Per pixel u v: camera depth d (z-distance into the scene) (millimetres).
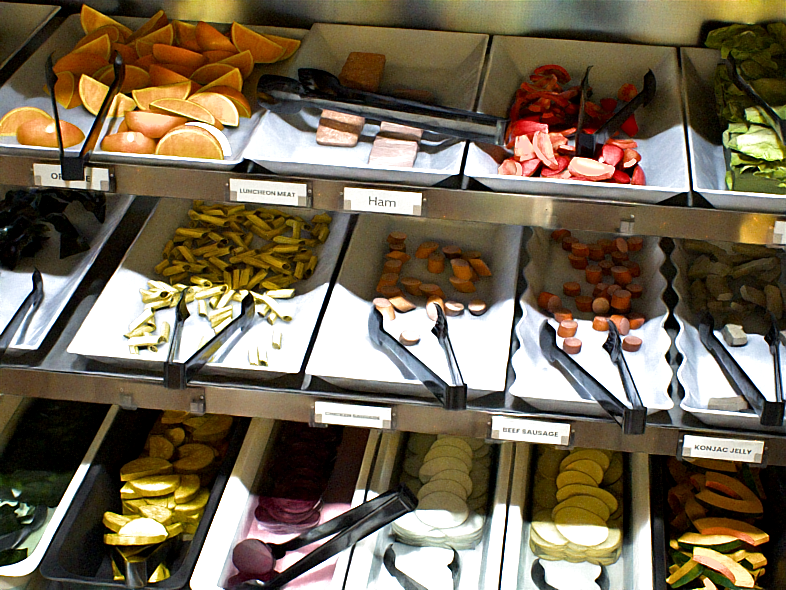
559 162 1726
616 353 1809
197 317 1880
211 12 2119
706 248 2053
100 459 1949
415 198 1678
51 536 1810
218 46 1974
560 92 1905
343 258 2038
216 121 1807
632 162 1703
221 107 1823
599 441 1702
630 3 2044
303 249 2028
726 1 2027
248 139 1755
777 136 1649
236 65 1933
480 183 1720
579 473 2010
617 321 1864
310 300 1881
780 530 1888
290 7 2102
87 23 2055
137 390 1742
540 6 2060
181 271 1952
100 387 1750
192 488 1967
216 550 1812
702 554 1840
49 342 1829
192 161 1694
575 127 1804
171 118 1740
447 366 1797
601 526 1921
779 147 1644
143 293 1906
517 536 1841
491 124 1692
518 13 2068
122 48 1973
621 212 1659
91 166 1711
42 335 1762
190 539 1968
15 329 1758
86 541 1877
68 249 2004
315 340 1851
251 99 1905
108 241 2061
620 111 1791
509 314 1835
